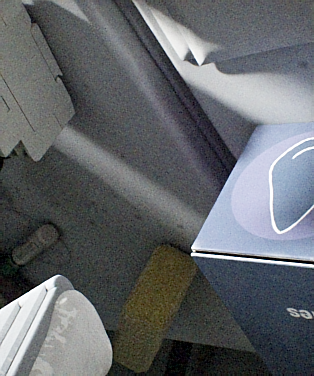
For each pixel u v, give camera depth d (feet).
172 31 1.040
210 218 1.006
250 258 0.942
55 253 1.940
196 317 1.831
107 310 2.099
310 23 0.903
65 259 1.940
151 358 1.646
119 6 1.155
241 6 0.934
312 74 0.985
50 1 1.124
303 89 1.015
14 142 1.172
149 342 1.524
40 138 1.229
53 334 0.249
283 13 0.911
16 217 1.869
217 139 1.334
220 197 1.030
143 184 1.431
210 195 1.346
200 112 1.297
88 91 1.266
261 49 0.975
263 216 0.955
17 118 1.170
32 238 1.789
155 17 1.034
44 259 2.013
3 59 1.121
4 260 2.021
